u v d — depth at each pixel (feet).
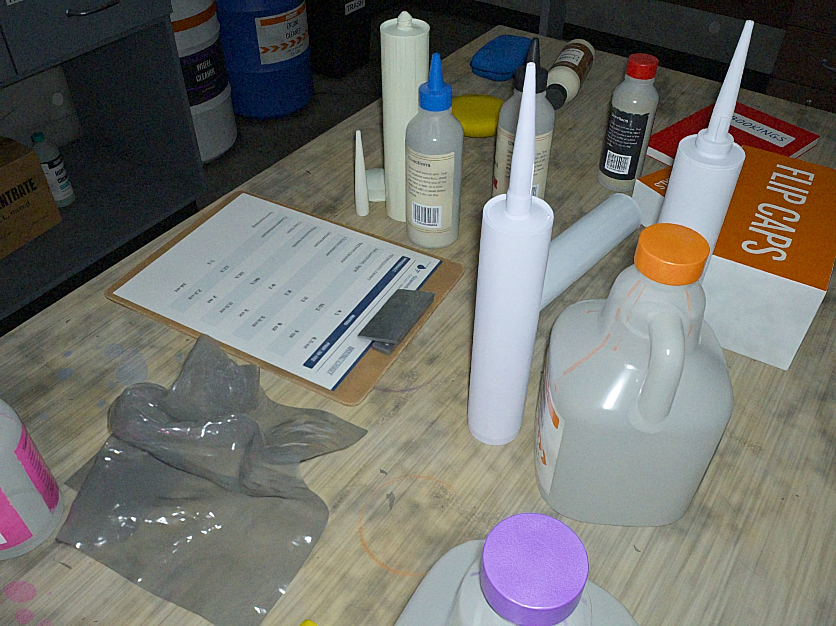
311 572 1.772
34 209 6.954
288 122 9.515
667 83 3.754
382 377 2.244
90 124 8.322
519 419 2.015
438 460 2.017
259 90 9.172
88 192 7.658
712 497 1.929
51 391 2.197
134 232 7.158
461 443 2.060
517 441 2.066
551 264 2.403
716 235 1.925
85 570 1.771
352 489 1.947
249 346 2.322
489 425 1.995
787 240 2.219
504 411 1.950
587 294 2.531
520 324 1.738
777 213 2.325
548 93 3.418
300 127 9.416
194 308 2.452
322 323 2.401
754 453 2.034
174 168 7.796
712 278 2.210
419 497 1.930
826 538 1.837
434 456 2.027
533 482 1.965
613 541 1.834
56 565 1.779
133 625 1.671
